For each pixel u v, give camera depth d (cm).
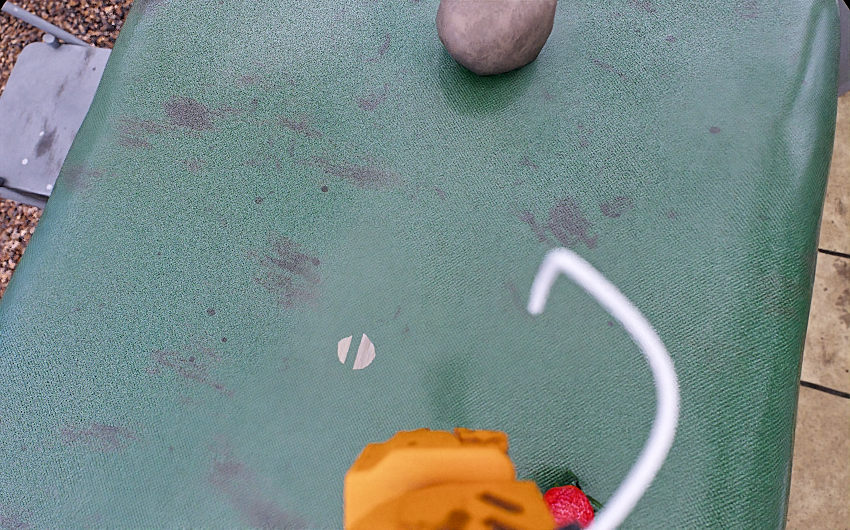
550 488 28.9
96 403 33.0
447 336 31.6
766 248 29.6
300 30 38.2
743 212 30.5
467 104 35.3
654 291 30.7
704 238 30.7
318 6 38.6
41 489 32.0
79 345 33.8
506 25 29.7
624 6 35.5
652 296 30.7
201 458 31.5
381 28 37.5
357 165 35.0
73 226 35.0
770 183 30.6
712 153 32.1
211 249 34.8
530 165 33.7
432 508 9.8
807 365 95.0
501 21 29.6
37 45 75.5
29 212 120.9
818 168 30.9
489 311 31.7
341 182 34.9
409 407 30.8
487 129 34.7
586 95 34.5
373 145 35.3
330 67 37.2
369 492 12.2
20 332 33.9
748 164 31.3
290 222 34.6
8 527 31.6
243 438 31.5
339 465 30.5
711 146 32.3
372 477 12.3
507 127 34.6
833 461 90.8
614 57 34.8
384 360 31.7
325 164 35.3
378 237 33.7
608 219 32.3
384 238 33.6
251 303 33.5
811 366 94.9
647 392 29.3
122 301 34.4
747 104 32.3
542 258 32.1
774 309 28.9
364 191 34.5
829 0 33.4
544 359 30.6
